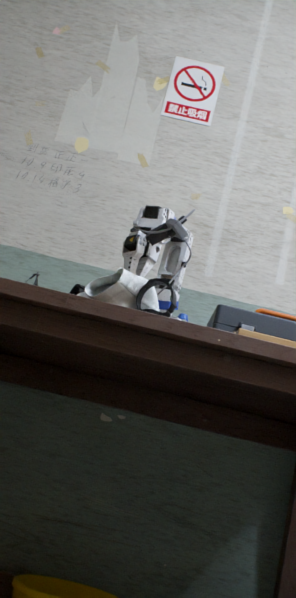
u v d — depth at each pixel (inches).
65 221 74.84
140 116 79.19
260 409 63.41
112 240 74.43
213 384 56.82
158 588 64.15
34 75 80.19
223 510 66.52
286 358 43.17
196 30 83.12
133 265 47.65
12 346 62.56
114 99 79.71
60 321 44.58
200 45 82.50
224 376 43.99
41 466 66.98
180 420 66.67
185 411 66.95
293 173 77.88
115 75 80.69
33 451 67.37
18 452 67.28
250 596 64.31
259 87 81.10
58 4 83.34
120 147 77.87
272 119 79.87
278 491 67.29
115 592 63.88
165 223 47.68
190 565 64.88
